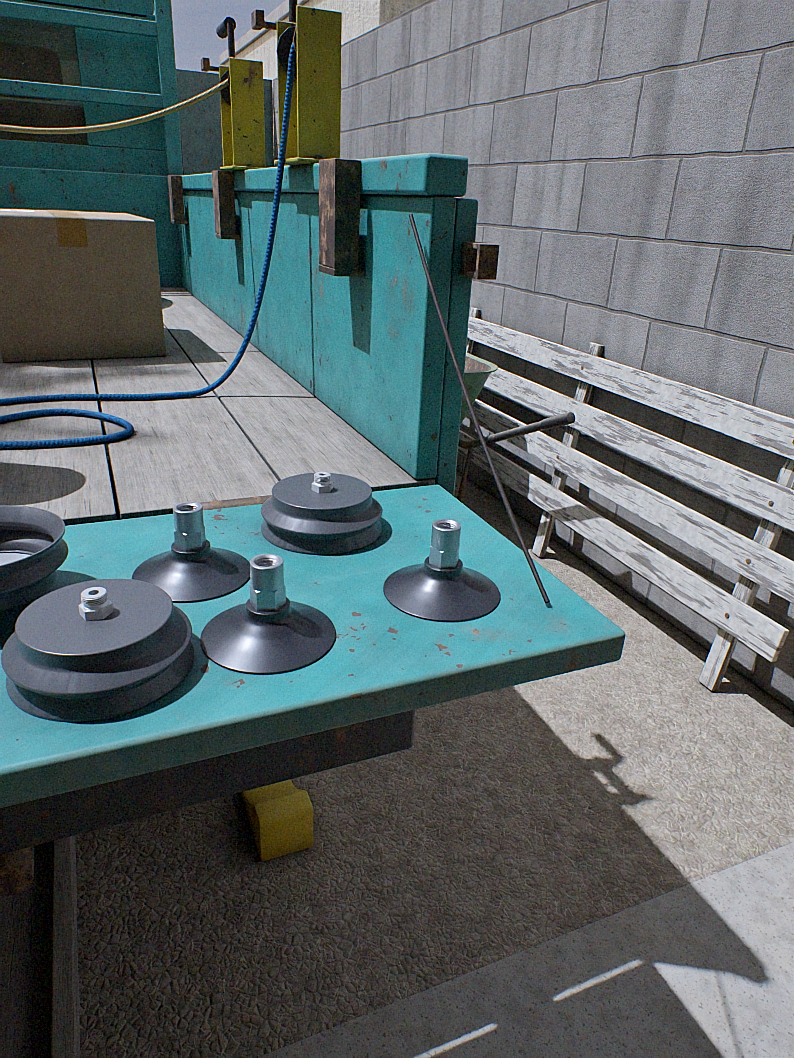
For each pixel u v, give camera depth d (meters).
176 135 2.402
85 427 1.019
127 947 1.155
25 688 0.456
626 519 2.273
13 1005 0.980
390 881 1.290
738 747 1.663
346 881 1.286
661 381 1.997
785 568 1.647
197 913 1.215
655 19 1.926
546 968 1.154
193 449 0.956
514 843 1.381
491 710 1.743
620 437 2.137
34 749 0.436
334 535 0.687
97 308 1.392
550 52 2.341
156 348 1.468
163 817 1.399
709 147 1.816
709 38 1.777
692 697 1.828
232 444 0.982
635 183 2.064
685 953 1.189
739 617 1.754
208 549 0.632
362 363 1.004
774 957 1.190
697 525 1.875
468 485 3.147
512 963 1.159
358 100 3.848
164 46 2.294
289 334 1.337
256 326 1.579
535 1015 1.086
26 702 0.466
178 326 1.832
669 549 2.115
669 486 2.084
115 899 1.232
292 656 0.527
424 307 0.804
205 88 5.132
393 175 0.813
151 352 1.467
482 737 1.653
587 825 1.430
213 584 0.616
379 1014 1.077
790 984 1.149
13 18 2.134
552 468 2.611
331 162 0.896
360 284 0.975
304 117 1.051
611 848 1.381
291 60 1.063
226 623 0.554
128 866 1.294
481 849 1.364
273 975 1.125
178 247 2.537
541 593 0.622
